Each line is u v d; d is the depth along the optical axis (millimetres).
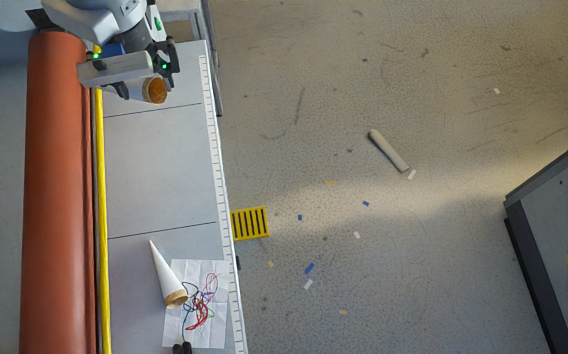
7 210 1079
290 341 1818
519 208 1794
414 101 2193
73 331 855
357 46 2307
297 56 2290
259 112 2181
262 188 2046
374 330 1829
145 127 1153
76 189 962
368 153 2100
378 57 2283
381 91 2214
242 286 1895
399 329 1829
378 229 1974
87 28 596
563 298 1613
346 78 2242
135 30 670
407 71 2253
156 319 989
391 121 2157
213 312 992
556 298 1652
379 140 2083
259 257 1937
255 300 1875
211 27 1995
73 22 606
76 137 1006
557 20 2351
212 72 1839
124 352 966
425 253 1935
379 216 1994
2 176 1110
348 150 2106
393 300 1869
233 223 1823
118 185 1099
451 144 2112
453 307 1857
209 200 1083
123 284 1016
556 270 1628
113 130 1151
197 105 1173
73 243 915
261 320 1847
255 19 2373
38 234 903
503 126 2141
